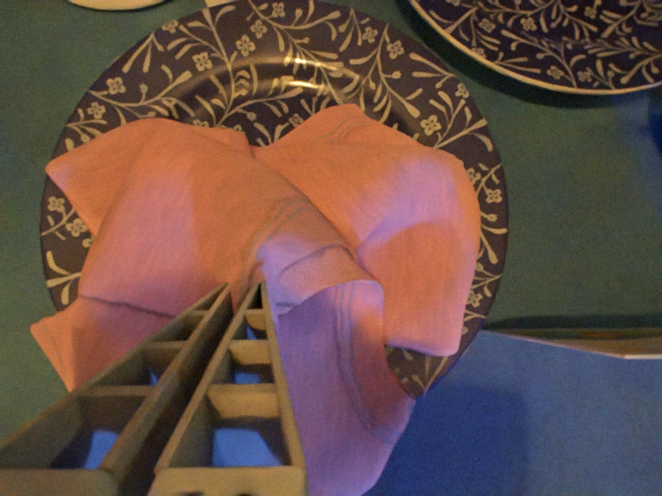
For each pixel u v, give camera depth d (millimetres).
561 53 217
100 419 63
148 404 58
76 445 61
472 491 192
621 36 227
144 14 236
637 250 217
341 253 145
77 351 158
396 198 161
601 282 213
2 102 223
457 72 234
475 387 201
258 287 107
